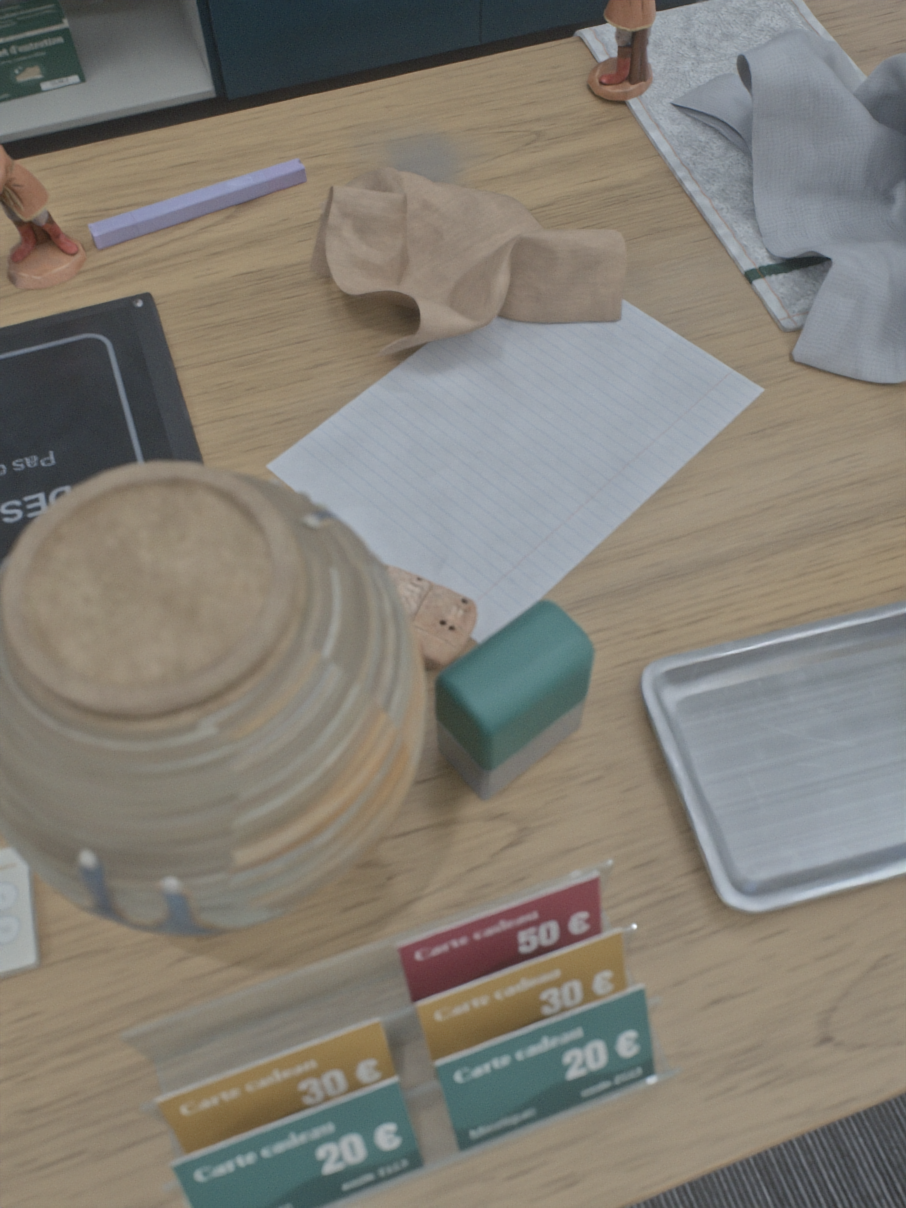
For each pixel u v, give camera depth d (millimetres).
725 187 743
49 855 352
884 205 718
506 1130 451
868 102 698
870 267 645
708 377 663
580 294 668
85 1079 469
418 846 519
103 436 635
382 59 2140
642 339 679
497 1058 430
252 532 353
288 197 746
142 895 354
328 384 663
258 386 662
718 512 614
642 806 528
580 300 671
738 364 669
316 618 347
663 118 780
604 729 549
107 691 319
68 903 506
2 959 488
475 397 656
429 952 449
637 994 437
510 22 2167
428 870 513
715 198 737
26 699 332
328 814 357
